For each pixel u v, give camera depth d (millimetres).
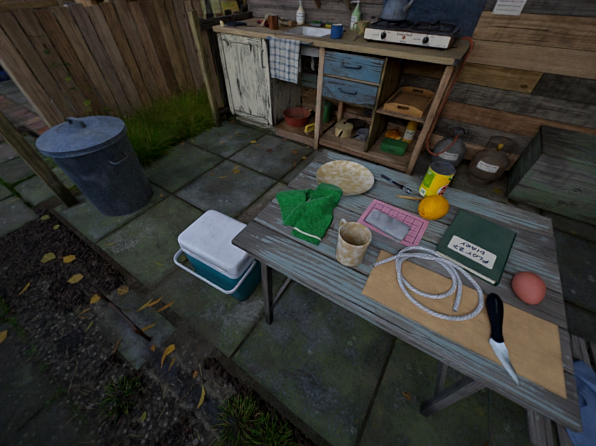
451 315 554
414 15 1827
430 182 799
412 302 576
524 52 1637
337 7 2070
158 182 2044
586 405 626
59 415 988
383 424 965
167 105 2979
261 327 1224
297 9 2252
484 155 1898
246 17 2469
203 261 1179
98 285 1392
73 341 1184
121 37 2368
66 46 2085
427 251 676
